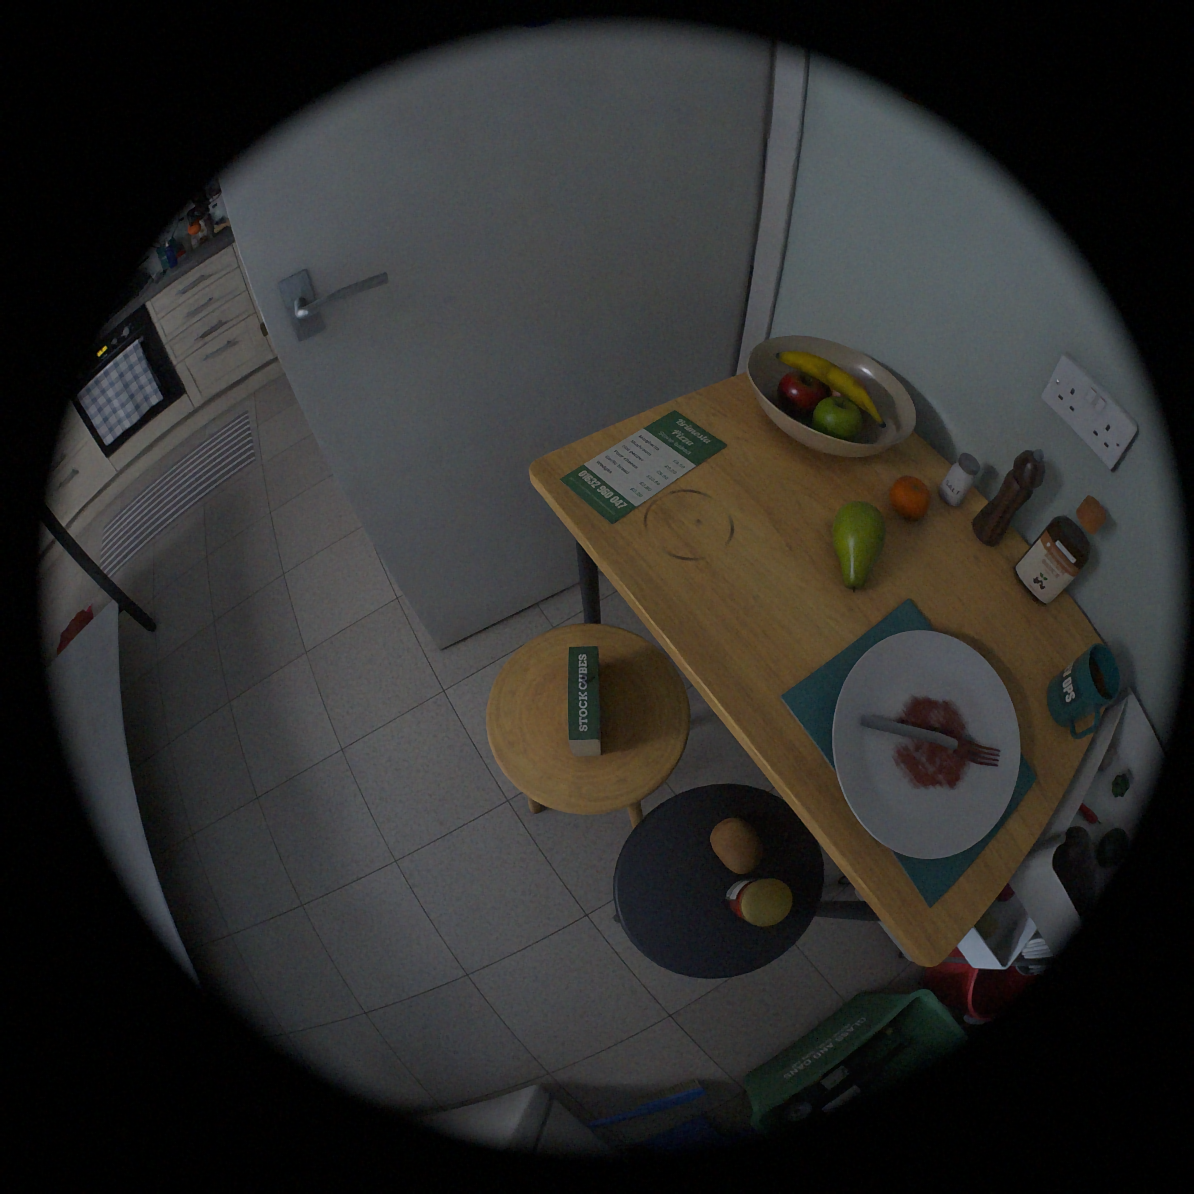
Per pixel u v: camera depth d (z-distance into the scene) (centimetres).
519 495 107.0
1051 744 46.4
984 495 69.7
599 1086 75.6
